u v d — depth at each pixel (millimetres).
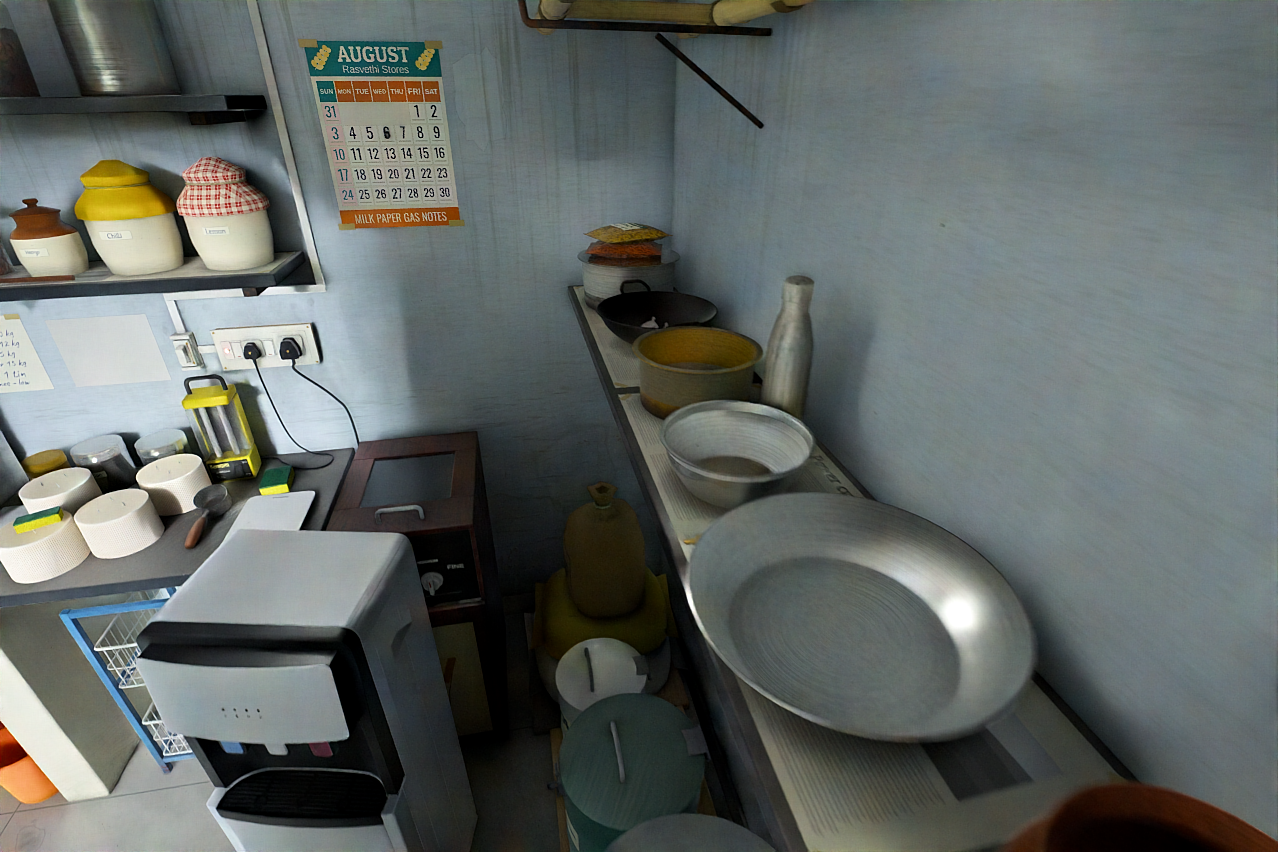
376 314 1678
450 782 1422
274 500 1571
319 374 1725
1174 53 405
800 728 520
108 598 1763
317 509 1569
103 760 1667
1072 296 504
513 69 1463
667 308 1406
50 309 1495
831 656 586
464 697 1698
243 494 1624
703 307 1354
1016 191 549
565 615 1919
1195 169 401
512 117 1513
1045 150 515
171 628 942
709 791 1728
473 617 1560
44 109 1117
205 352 1617
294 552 1104
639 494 2179
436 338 1747
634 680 1514
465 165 1544
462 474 1611
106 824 1610
